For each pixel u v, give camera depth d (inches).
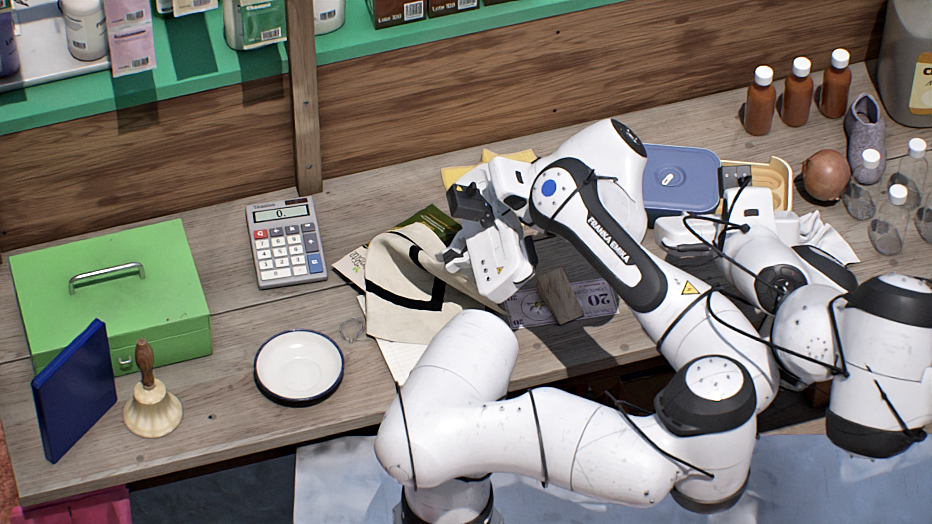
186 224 149.10
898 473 140.33
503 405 123.66
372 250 145.06
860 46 156.86
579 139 136.04
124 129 143.39
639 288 128.23
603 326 144.49
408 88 147.83
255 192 150.33
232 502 161.21
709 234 139.39
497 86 149.92
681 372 122.50
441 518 130.81
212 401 140.91
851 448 120.32
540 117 152.96
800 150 153.19
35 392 133.59
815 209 150.21
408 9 144.21
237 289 146.00
